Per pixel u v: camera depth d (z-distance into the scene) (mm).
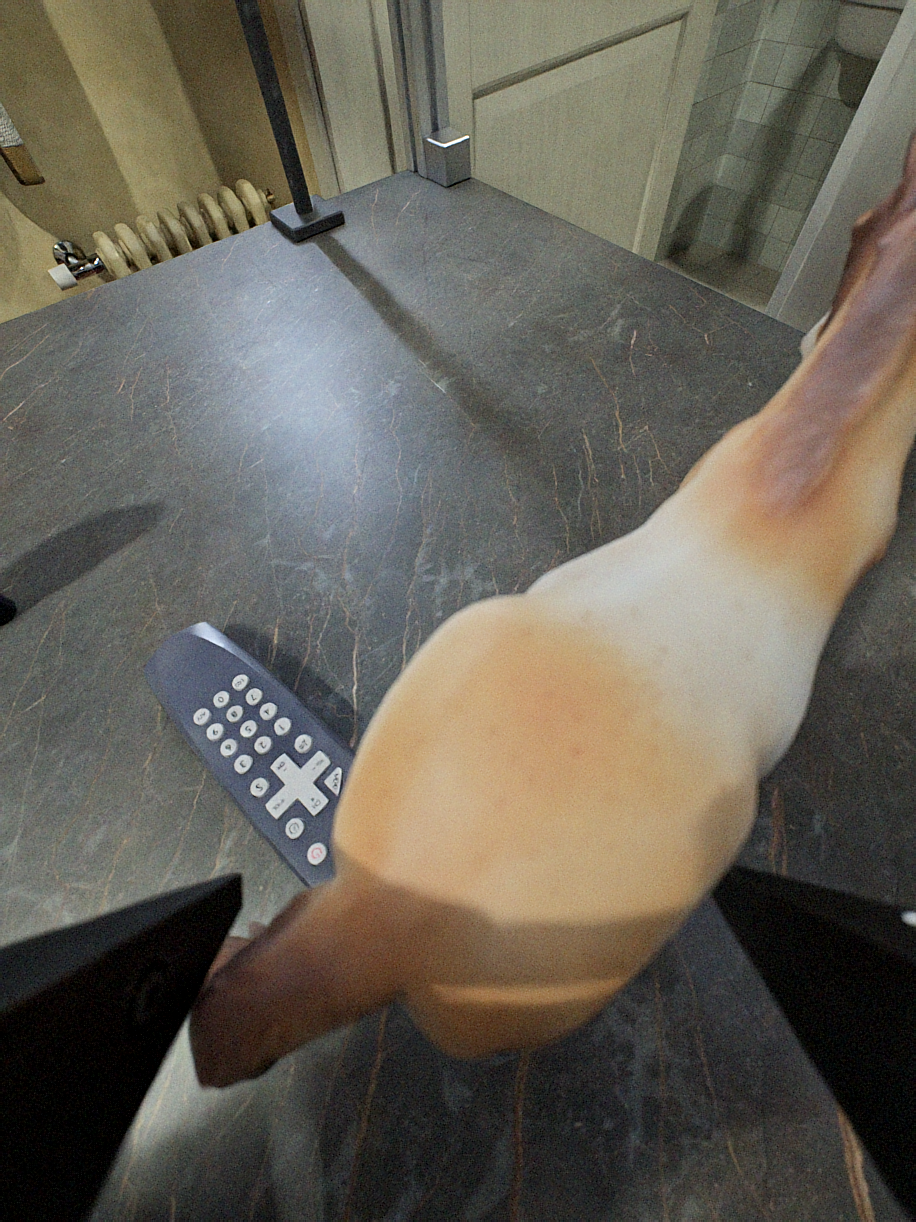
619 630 65
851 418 74
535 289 424
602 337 382
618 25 1144
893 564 261
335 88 928
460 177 542
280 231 519
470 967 54
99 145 930
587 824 53
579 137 1273
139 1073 59
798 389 81
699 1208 152
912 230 75
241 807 203
